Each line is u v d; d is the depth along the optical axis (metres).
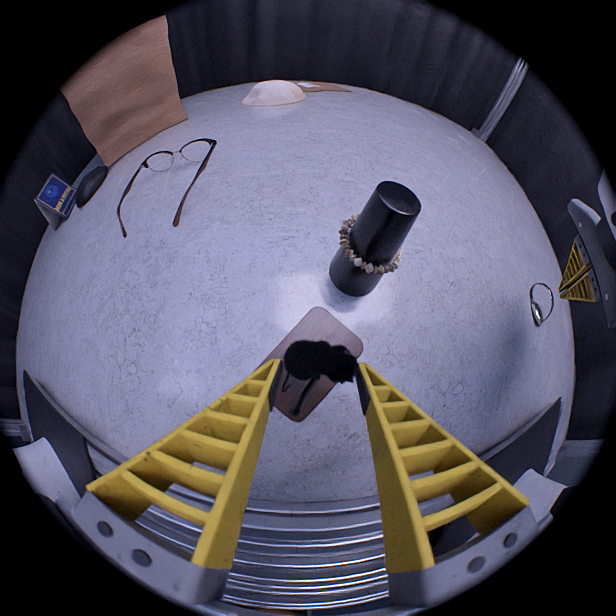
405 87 0.367
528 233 0.246
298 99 0.300
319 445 0.135
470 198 0.237
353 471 0.128
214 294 0.165
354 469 0.129
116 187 0.214
